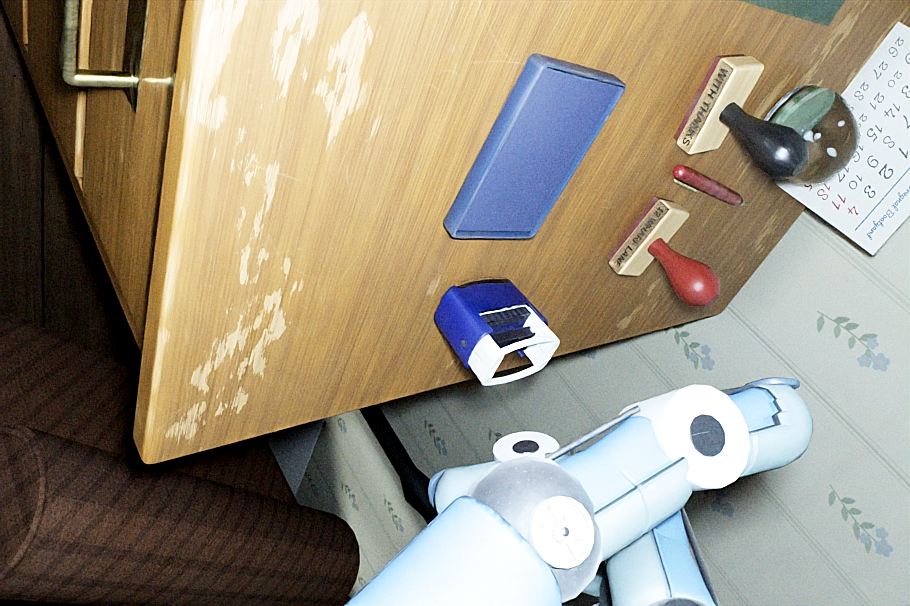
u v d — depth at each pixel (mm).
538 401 1083
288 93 280
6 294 1145
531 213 416
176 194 291
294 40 265
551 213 446
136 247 405
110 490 708
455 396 1249
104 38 400
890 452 695
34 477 650
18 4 601
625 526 183
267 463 1240
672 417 195
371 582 171
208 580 839
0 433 682
